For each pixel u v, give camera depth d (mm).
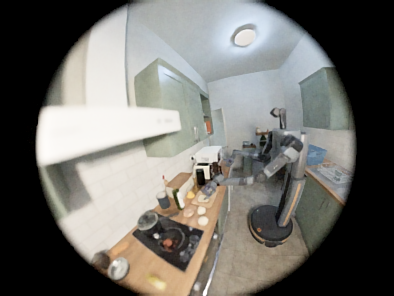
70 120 127
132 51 591
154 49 828
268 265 519
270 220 894
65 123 117
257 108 2383
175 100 736
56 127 100
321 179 565
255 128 2554
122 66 401
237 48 1234
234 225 1195
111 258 287
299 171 596
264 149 1043
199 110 1196
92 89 285
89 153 391
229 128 2893
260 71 2027
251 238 911
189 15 611
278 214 837
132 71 635
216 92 2752
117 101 411
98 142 191
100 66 291
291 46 912
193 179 999
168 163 1054
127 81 609
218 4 479
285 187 785
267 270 474
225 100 2712
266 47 1103
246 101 2463
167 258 344
